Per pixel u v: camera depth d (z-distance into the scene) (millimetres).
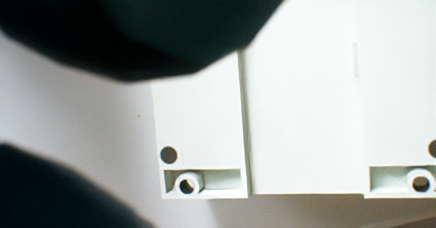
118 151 248
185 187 205
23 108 254
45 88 251
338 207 231
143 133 244
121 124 246
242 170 195
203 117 195
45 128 253
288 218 236
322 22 187
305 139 194
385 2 177
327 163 193
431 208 224
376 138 183
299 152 195
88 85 246
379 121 182
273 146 197
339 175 193
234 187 203
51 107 251
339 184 193
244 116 196
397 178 190
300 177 196
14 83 254
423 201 224
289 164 196
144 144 245
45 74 250
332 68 189
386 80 180
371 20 178
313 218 234
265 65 193
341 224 232
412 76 178
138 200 249
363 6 178
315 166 194
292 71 192
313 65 190
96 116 248
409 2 175
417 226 241
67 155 253
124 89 243
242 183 195
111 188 251
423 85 177
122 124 246
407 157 181
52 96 251
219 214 242
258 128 197
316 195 232
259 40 193
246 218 240
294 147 195
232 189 202
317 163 194
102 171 250
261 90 195
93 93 246
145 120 243
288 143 195
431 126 178
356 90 188
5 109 256
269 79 194
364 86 182
